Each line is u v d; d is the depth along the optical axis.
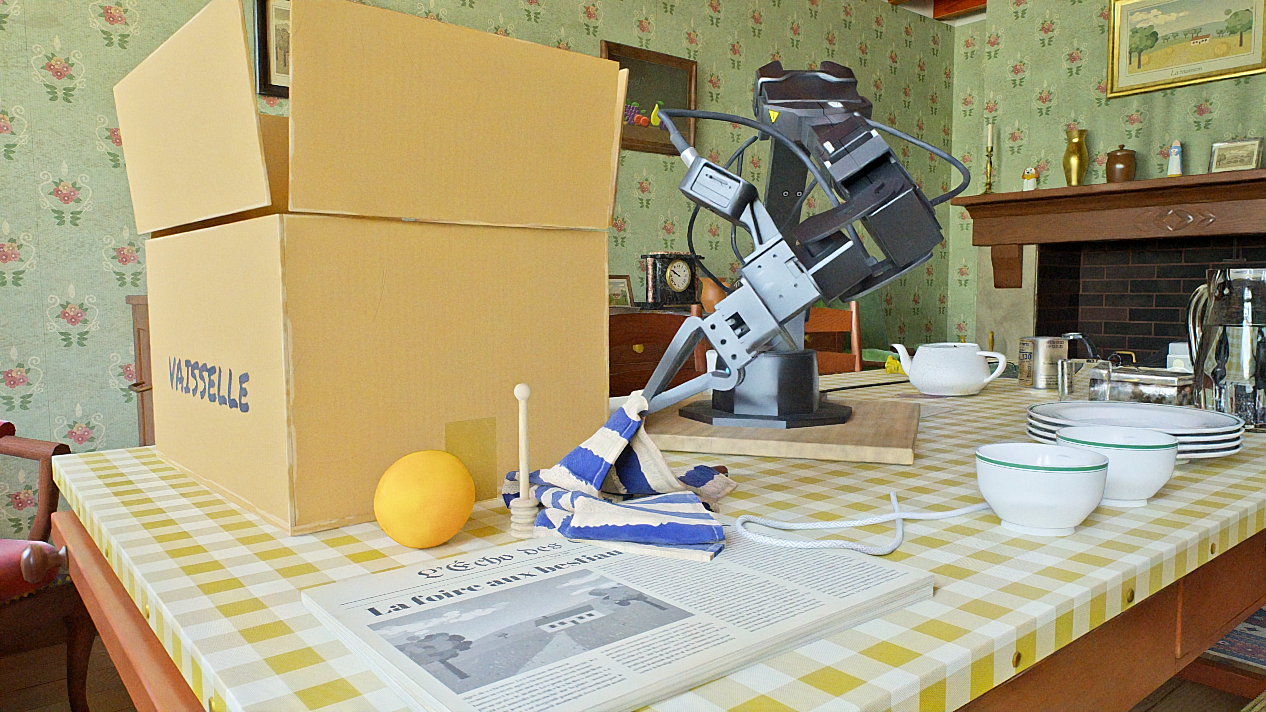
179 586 0.514
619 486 0.621
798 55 4.041
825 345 3.573
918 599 0.482
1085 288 4.377
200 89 0.660
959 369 1.382
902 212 0.542
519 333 0.736
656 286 3.351
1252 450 0.931
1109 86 3.791
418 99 0.643
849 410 1.050
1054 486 0.590
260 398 0.648
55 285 2.243
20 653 2.228
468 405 0.707
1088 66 3.879
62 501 2.282
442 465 0.576
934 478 0.800
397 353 0.663
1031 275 4.109
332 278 0.625
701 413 1.029
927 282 4.855
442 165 0.666
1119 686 0.685
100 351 2.317
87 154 2.270
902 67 4.576
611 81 0.759
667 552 0.525
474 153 0.683
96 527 0.681
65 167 2.241
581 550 0.541
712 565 0.510
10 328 2.188
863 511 0.682
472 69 0.668
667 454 0.922
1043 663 0.595
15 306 2.192
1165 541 0.598
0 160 2.154
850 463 0.871
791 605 0.445
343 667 0.402
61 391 2.266
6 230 2.170
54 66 2.213
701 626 0.418
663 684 0.362
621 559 0.522
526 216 0.726
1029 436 0.926
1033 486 0.595
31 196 2.199
